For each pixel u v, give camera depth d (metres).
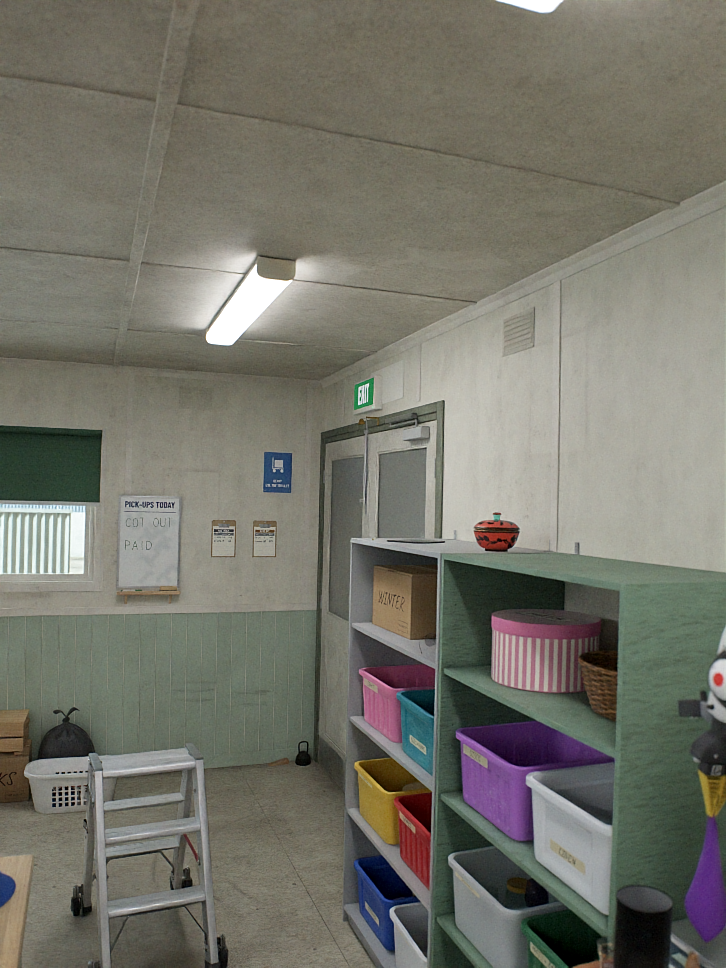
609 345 2.378
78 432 4.757
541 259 2.558
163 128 1.671
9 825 4.035
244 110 1.603
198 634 5.046
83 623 4.801
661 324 2.155
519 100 1.534
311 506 5.326
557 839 1.845
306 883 3.543
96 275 2.853
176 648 4.997
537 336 2.773
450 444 3.429
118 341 4.052
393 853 2.817
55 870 3.565
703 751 1.333
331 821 4.261
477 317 3.211
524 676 2.128
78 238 2.435
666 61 1.369
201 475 5.071
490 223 2.239
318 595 5.267
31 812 4.221
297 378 5.248
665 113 1.560
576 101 1.529
